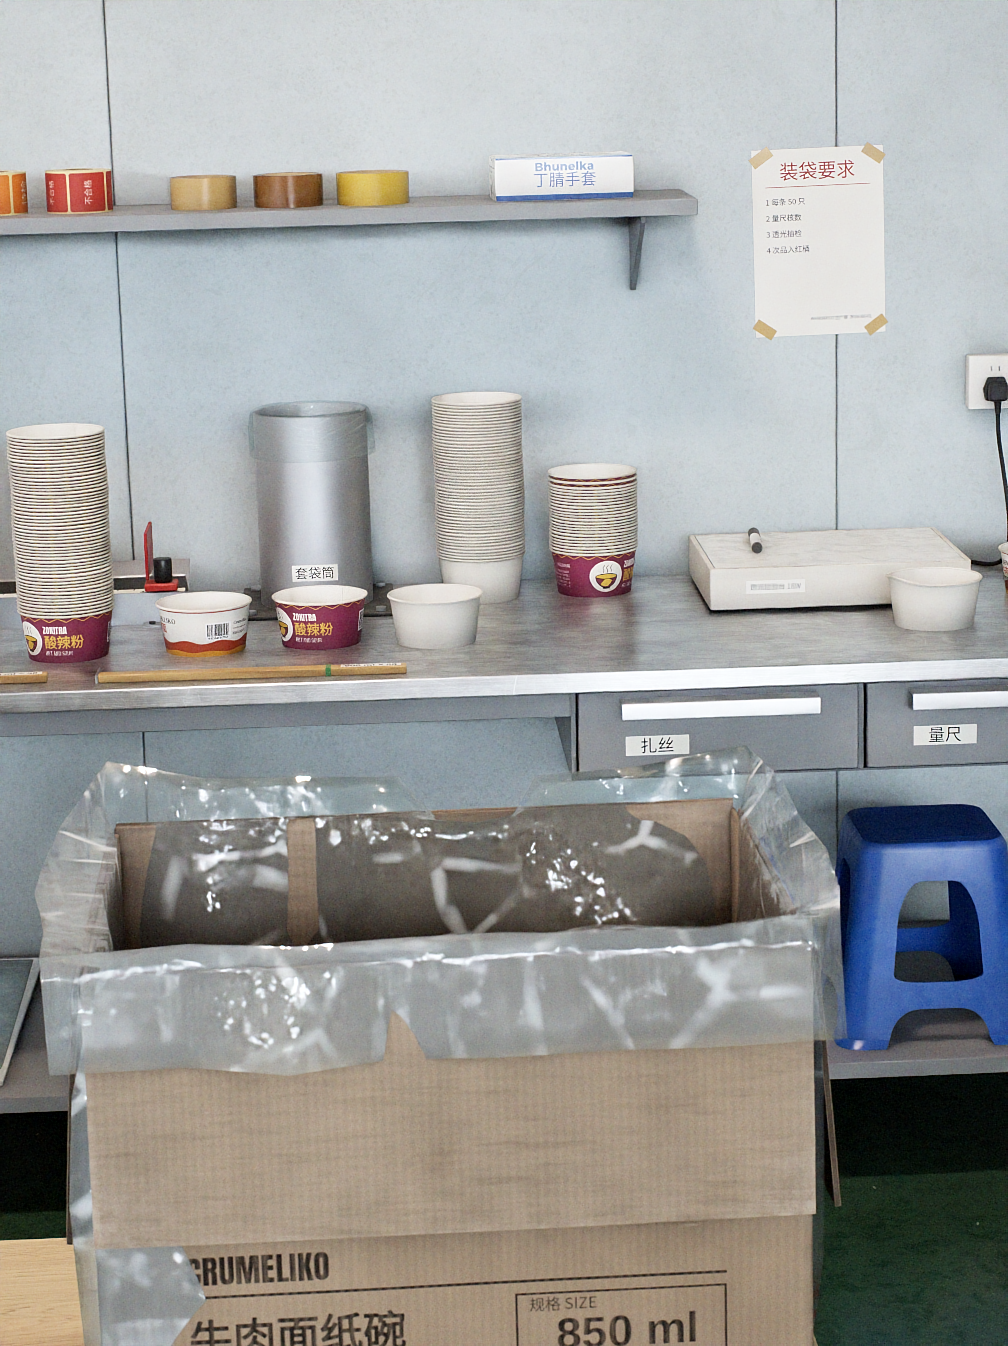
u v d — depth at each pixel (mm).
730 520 4881
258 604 4691
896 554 4620
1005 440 4874
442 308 4784
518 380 4815
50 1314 2876
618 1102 2417
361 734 4930
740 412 4843
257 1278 2447
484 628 4497
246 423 4809
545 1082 2411
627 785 4971
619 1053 2412
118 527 4836
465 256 4768
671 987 2407
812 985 2415
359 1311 2459
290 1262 2446
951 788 4999
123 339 4771
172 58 4679
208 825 2820
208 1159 2404
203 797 4941
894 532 4807
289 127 4711
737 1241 2468
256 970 2385
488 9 4686
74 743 4911
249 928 2845
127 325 4766
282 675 4202
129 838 2818
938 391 4851
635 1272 2468
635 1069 2414
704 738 4236
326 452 4580
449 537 4663
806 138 4752
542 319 4795
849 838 4487
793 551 4667
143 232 4736
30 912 4970
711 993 2410
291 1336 2460
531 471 4848
